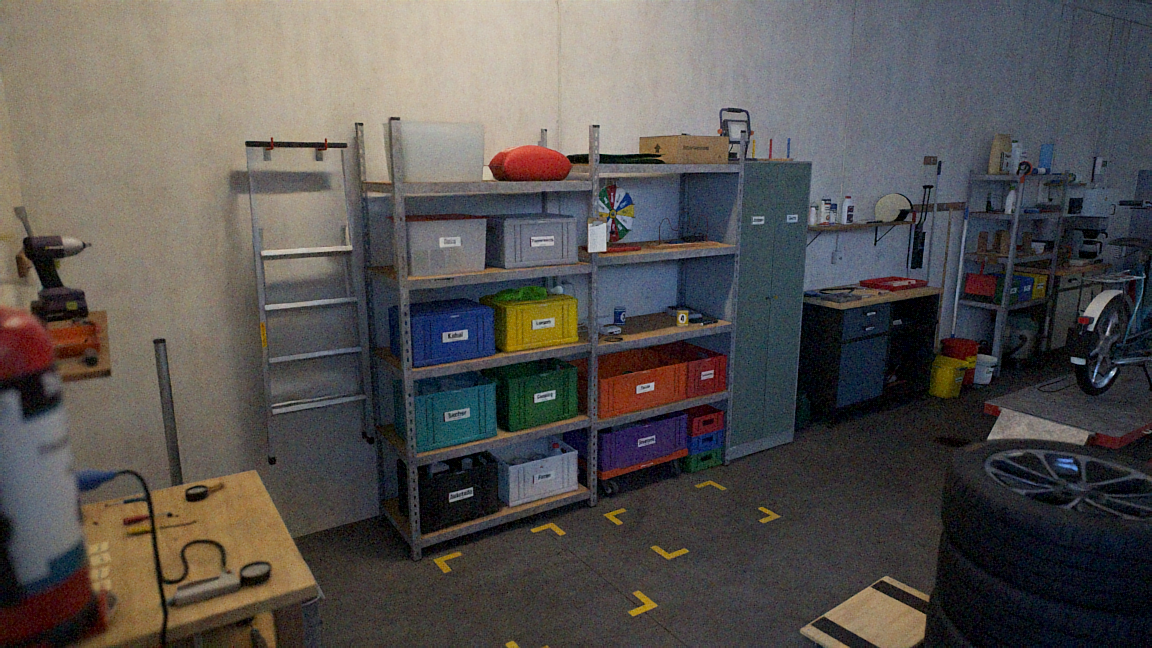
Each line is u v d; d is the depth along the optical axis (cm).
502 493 365.3
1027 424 360.2
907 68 545.7
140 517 196.2
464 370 325.4
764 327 434.7
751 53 456.4
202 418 317.5
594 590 307.0
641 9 405.1
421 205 355.1
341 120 327.2
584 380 415.4
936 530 358.1
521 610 293.1
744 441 443.3
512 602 298.4
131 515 200.1
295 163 319.7
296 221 324.3
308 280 331.8
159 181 292.6
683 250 384.7
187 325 307.6
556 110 386.9
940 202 601.9
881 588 286.8
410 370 310.7
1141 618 178.3
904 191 571.5
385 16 329.6
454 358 325.0
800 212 433.9
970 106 600.8
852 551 338.4
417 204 353.9
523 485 360.9
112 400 297.3
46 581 87.2
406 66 338.9
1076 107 700.6
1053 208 651.0
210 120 298.6
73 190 277.5
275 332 327.9
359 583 311.7
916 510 378.8
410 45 338.1
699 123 443.2
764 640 274.9
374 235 344.9
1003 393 573.6
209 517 199.0
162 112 288.9
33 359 84.0
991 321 684.4
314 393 342.7
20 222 255.2
